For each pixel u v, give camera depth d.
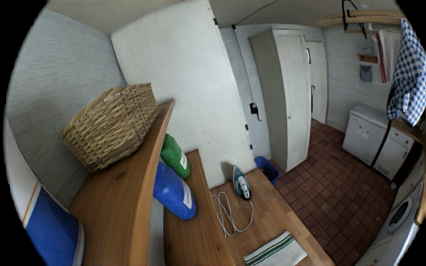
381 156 0.881
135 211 0.086
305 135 1.649
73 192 0.127
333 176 1.440
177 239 0.341
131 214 0.083
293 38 0.981
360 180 1.108
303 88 1.285
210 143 0.854
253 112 1.701
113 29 0.364
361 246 0.451
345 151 1.663
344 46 1.214
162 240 0.337
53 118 0.114
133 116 0.203
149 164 0.154
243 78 1.523
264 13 0.863
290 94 1.263
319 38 1.503
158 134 0.239
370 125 1.026
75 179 0.147
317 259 0.327
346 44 1.152
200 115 0.753
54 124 0.117
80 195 0.124
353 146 1.444
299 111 1.410
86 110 0.121
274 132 1.807
